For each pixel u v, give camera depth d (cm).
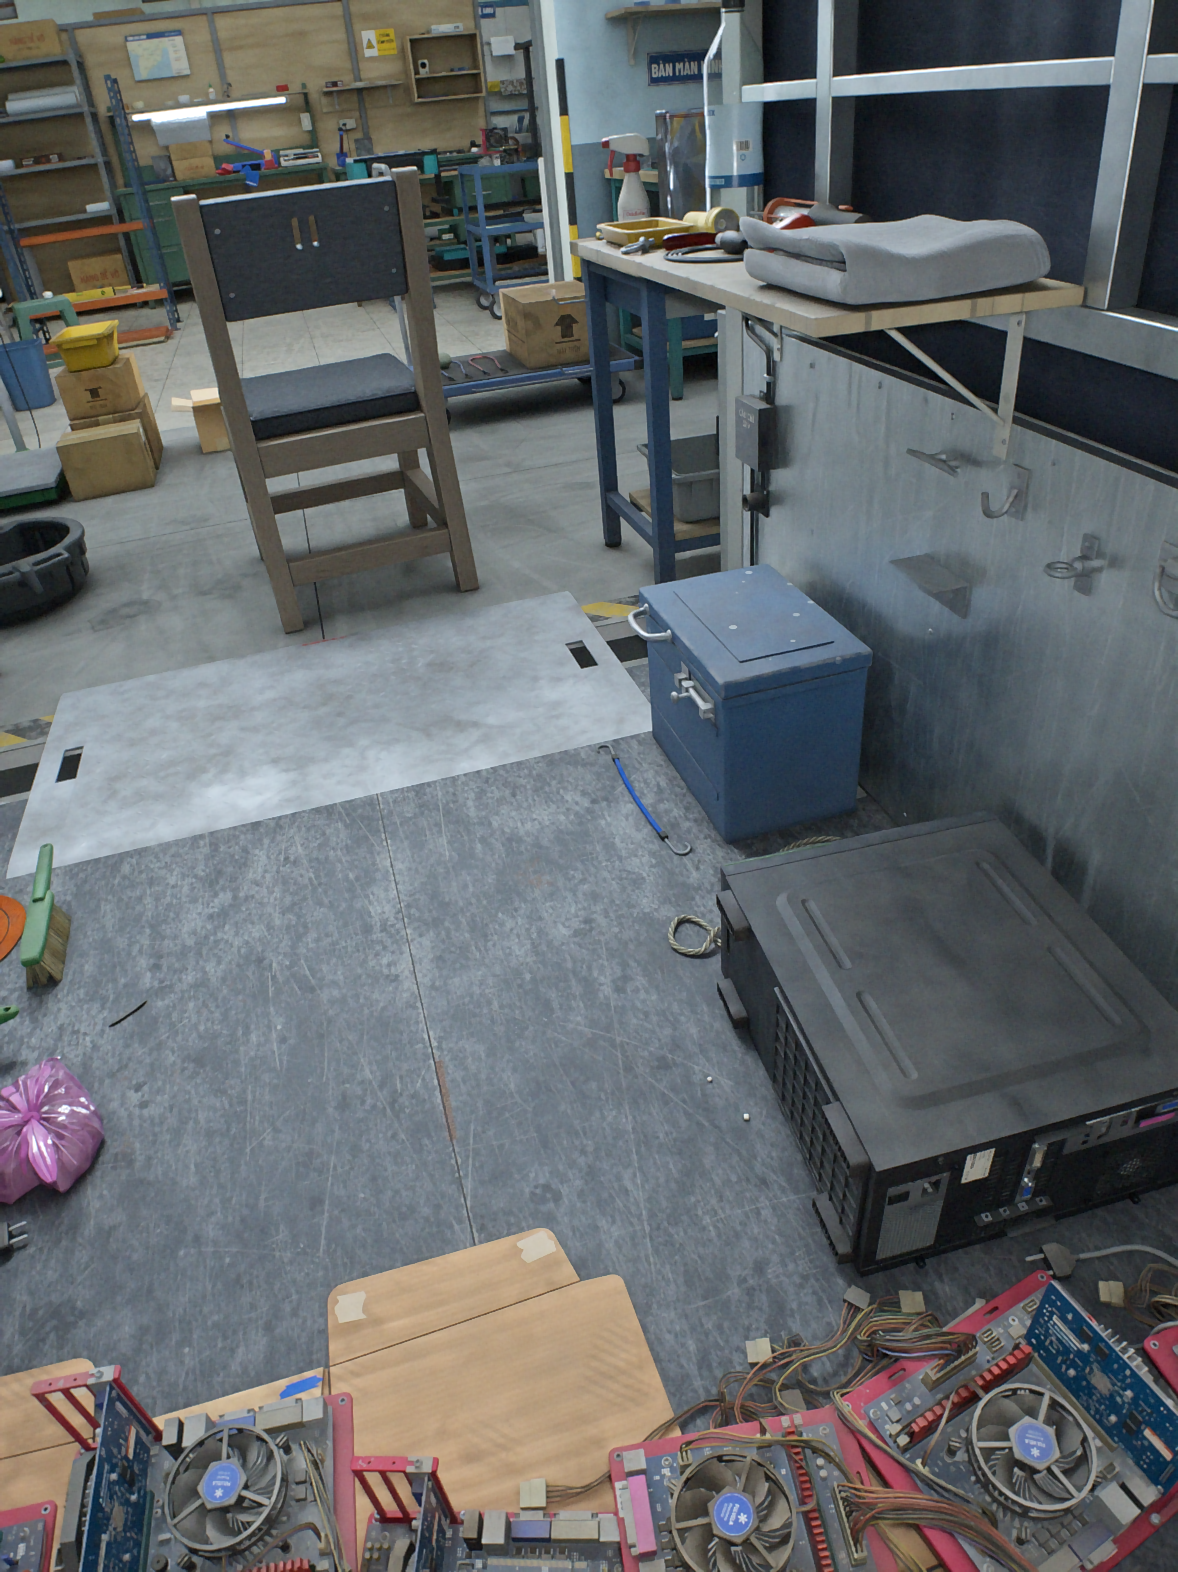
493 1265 104.4
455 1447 89.7
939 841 126.8
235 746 196.7
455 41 780.8
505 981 139.3
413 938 147.9
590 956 142.1
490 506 303.3
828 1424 80.1
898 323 92.4
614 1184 111.8
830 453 153.7
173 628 247.8
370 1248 107.4
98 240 783.2
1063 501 106.7
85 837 175.0
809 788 159.2
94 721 210.1
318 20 747.4
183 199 186.8
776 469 173.4
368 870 162.0
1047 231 105.3
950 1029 101.0
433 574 262.4
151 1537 76.2
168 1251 108.5
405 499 291.8
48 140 737.4
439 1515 79.8
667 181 188.3
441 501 243.7
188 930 153.1
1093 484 101.8
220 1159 118.2
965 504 123.8
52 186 754.2
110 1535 70.6
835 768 158.5
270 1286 104.5
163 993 142.2
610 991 136.2
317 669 221.4
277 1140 120.0
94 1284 105.7
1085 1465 71.9
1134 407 99.9
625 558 261.1
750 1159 113.1
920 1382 81.9
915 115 122.9
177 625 249.2
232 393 213.2
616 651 224.9
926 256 90.0
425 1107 122.6
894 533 141.5
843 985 107.2
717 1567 70.0
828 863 125.0
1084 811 115.3
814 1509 71.7
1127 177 87.8
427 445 237.2
